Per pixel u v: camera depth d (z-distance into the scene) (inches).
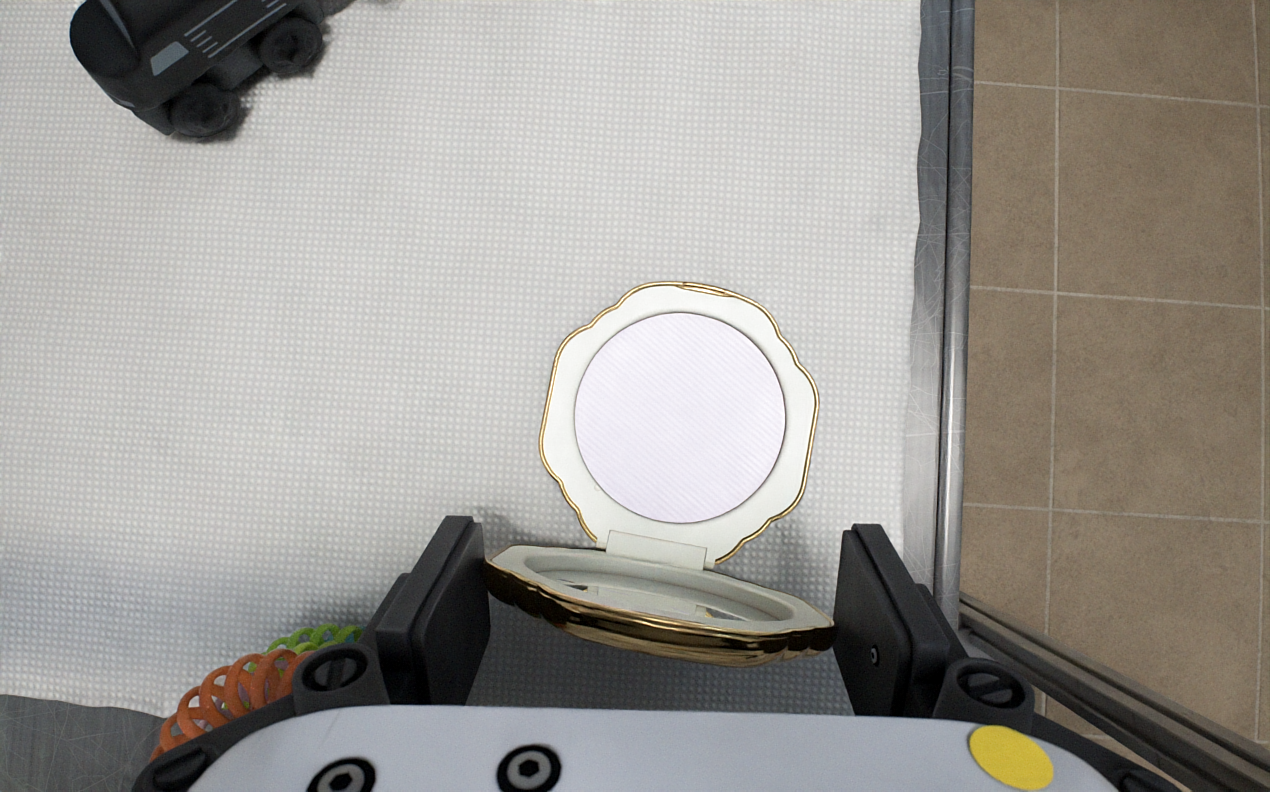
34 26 8.23
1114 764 3.61
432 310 7.98
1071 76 42.15
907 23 8.22
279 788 2.59
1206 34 42.32
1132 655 39.47
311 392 7.89
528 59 8.19
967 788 2.61
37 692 7.66
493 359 7.92
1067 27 42.39
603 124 8.16
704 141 8.14
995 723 3.63
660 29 8.23
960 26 8.30
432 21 8.25
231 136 8.14
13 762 7.64
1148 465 40.31
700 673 7.65
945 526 7.86
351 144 8.11
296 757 2.73
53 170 8.11
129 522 7.78
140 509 7.80
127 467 7.81
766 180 8.11
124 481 7.82
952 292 8.06
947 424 7.95
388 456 7.85
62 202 8.08
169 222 8.03
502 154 8.07
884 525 7.79
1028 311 41.04
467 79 8.21
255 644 7.65
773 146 8.12
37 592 7.70
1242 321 40.94
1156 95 42.07
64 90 8.17
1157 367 40.75
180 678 7.62
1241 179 41.60
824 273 8.00
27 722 7.68
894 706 4.32
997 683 3.98
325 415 7.88
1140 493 40.19
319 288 8.01
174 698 7.60
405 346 7.96
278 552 7.72
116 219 8.08
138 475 7.81
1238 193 41.54
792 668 7.66
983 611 33.99
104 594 7.71
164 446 7.80
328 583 7.70
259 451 7.80
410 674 4.26
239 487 7.77
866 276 7.98
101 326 7.98
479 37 8.23
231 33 7.06
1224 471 40.26
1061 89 42.12
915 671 4.17
